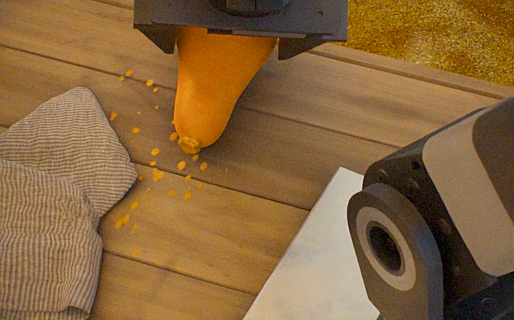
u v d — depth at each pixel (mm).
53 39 623
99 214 520
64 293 476
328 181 549
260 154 561
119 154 540
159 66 610
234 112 584
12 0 648
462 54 1773
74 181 533
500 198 292
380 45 1780
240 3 432
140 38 627
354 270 486
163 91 593
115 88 593
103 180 531
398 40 1792
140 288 492
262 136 571
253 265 506
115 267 501
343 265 488
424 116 590
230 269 503
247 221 526
